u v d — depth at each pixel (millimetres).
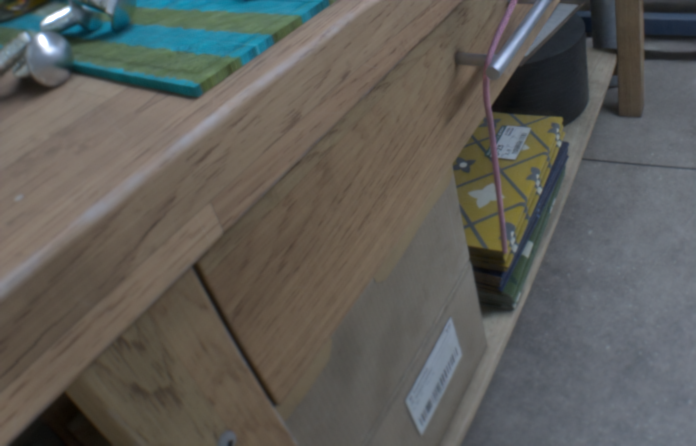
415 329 585
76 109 191
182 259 159
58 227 125
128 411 178
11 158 160
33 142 170
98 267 131
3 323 103
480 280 840
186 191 162
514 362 957
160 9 280
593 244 1214
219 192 175
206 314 223
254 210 258
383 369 521
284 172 206
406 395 565
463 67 478
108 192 140
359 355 483
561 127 1104
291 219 282
